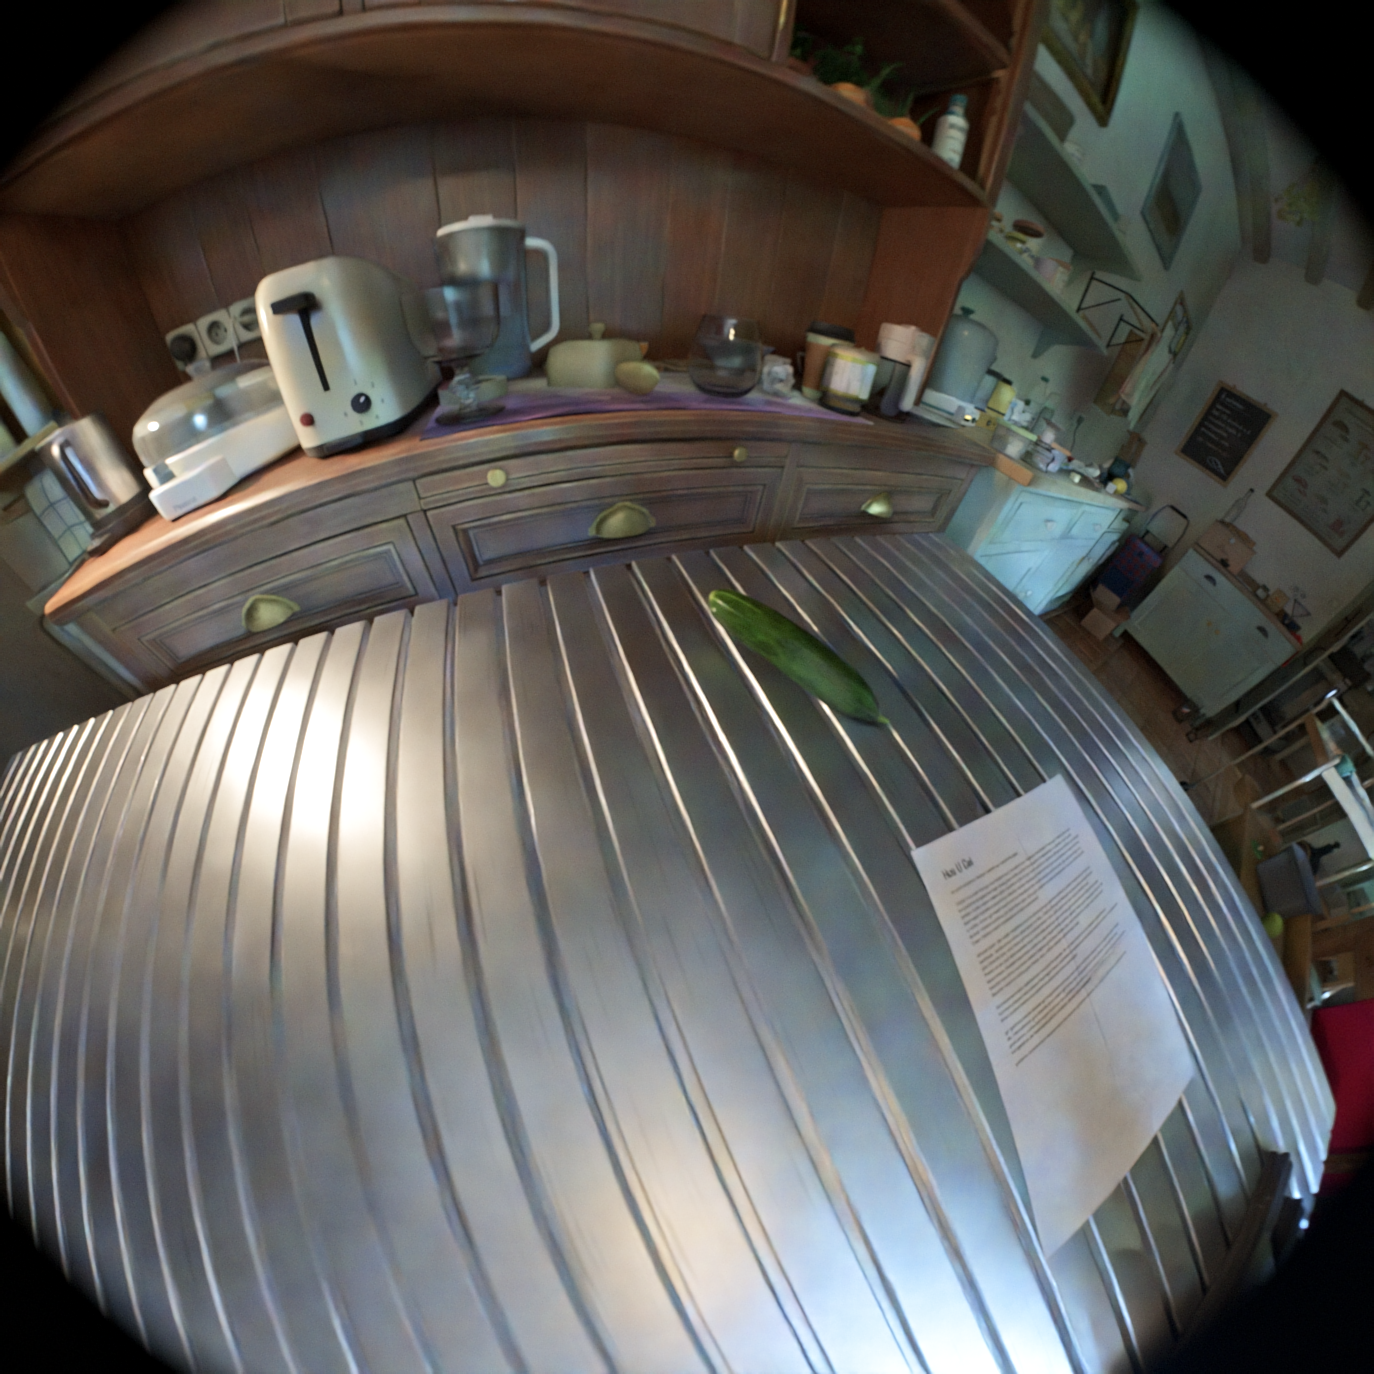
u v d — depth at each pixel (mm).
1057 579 1101
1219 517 1092
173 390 265
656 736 253
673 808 235
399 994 143
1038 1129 91
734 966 178
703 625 324
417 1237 63
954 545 493
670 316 574
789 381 432
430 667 276
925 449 480
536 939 170
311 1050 110
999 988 150
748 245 485
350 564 343
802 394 509
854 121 197
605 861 204
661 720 261
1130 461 1528
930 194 317
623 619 322
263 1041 103
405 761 225
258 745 215
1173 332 730
